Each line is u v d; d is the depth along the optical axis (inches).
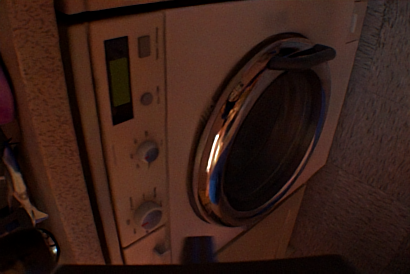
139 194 19.82
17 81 11.60
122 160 17.68
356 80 37.52
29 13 9.87
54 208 14.97
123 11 15.22
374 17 33.17
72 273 3.52
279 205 37.94
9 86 12.40
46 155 12.58
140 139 17.96
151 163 19.40
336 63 32.69
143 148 17.86
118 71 15.07
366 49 35.22
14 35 9.87
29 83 10.90
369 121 38.01
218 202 23.61
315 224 50.41
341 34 30.76
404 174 36.57
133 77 15.87
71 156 13.46
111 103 15.58
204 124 22.16
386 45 33.29
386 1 31.51
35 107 11.44
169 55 17.05
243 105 20.68
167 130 19.44
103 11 15.20
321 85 28.34
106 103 15.40
